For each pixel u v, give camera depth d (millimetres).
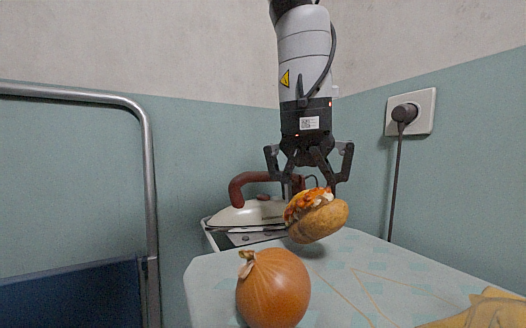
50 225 465
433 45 358
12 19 407
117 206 519
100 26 467
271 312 167
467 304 233
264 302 170
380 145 450
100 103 482
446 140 347
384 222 450
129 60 498
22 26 414
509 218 288
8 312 374
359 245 378
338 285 265
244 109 642
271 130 693
